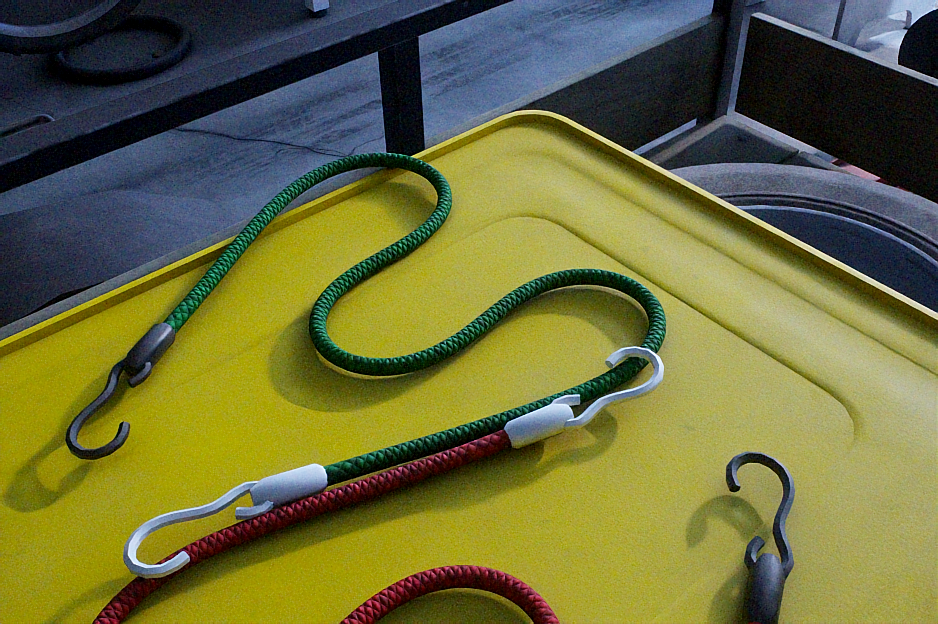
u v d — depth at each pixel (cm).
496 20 265.6
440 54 250.7
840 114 122.2
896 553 38.4
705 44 126.5
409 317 49.6
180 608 37.1
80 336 48.7
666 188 57.7
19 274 90.3
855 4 240.9
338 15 269.8
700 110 133.4
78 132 75.9
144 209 102.4
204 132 223.1
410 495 41.0
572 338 48.2
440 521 39.9
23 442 43.4
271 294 51.2
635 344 47.7
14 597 37.6
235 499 39.8
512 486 41.2
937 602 36.5
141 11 274.2
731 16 126.2
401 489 41.2
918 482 41.0
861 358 46.7
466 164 60.1
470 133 62.0
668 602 36.9
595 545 38.9
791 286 50.7
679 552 38.6
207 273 50.7
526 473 41.8
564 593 37.3
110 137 77.5
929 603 36.5
